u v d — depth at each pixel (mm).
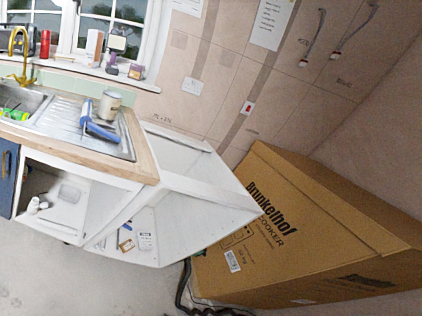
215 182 388
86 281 599
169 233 554
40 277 661
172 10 475
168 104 667
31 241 891
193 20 426
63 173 1199
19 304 514
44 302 517
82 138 536
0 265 736
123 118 667
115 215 510
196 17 410
